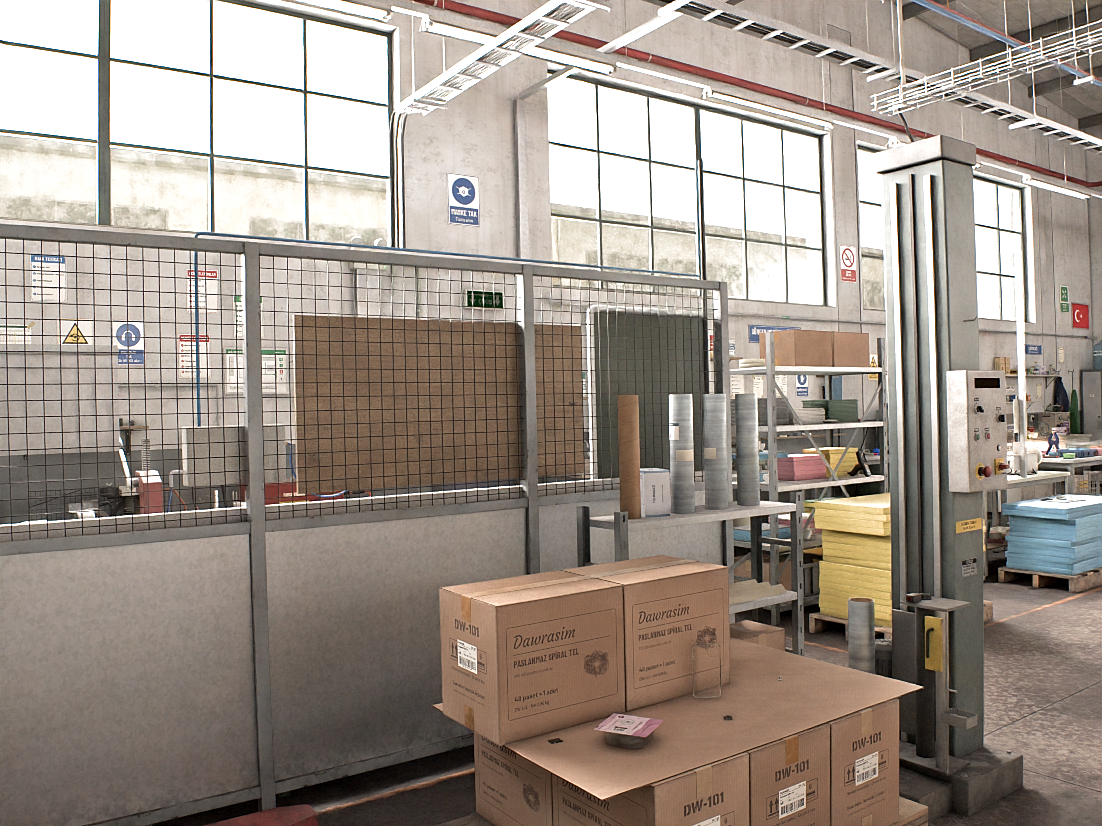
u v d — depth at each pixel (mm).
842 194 9914
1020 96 12260
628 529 3454
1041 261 12491
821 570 5398
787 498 9319
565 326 3849
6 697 2619
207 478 2998
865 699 2445
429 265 3433
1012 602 6009
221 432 3026
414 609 3399
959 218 3136
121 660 2809
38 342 5441
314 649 3174
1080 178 13257
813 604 5789
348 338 3291
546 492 3753
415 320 3446
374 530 3312
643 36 8280
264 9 6392
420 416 3454
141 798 2832
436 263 3450
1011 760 3070
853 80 10073
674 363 4308
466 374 3571
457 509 3489
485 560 3579
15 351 2650
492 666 2202
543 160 7619
